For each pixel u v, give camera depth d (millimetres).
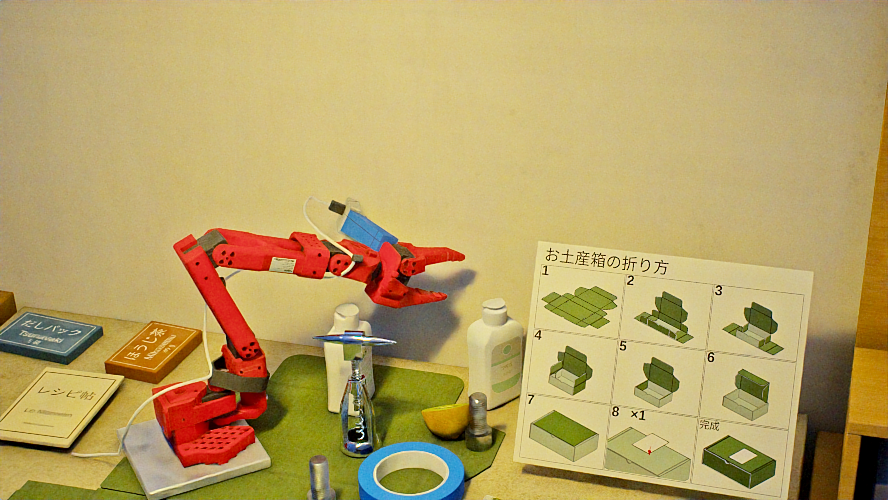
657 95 1528
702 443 1481
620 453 1504
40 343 1805
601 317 1513
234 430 1584
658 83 1522
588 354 1516
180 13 1657
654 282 1498
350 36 1605
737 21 1466
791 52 1464
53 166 1812
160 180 1772
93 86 1739
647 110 1539
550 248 1530
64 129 1781
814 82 1471
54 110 1772
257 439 1599
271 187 1728
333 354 1619
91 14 1693
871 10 1421
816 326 1596
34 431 1621
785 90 1484
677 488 1522
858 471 1574
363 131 1655
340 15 1597
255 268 1505
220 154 1729
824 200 1526
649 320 1499
